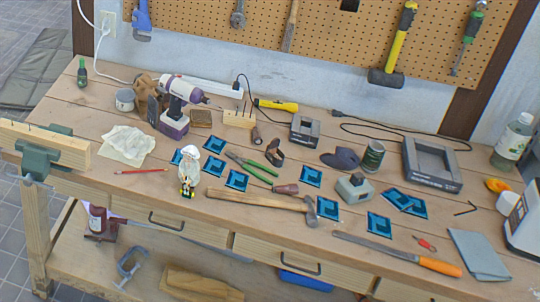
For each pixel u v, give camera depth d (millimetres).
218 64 1824
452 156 1476
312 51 1643
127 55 1955
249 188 1410
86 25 1951
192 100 1467
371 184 1434
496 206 1366
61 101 1749
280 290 1753
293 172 1469
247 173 1461
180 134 1559
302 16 1598
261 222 1306
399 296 1260
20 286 1977
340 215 1333
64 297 1940
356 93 1683
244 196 1355
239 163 1485
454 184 1389
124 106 1691
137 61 1951
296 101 1780
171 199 1368
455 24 1444
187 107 1734
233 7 1670
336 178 1452
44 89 3083
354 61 1607
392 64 1529
